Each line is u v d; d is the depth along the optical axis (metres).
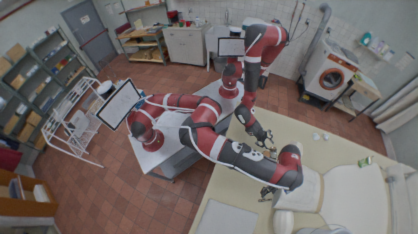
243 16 1.764
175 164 1.303
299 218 0.551
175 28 1.967
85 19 1.912
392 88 1.091
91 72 2.531
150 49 2.694
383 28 0.655
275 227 0.505
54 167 1.507
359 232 0.389
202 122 0.440
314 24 1.328
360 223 0.419
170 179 1.329
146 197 1.388
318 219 0.522
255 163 0.352
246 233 0.548
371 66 1.177
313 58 1.644
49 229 0.889
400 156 0.984
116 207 1.288
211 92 1.208
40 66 1.228
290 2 1.245
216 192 0.681
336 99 1.631
